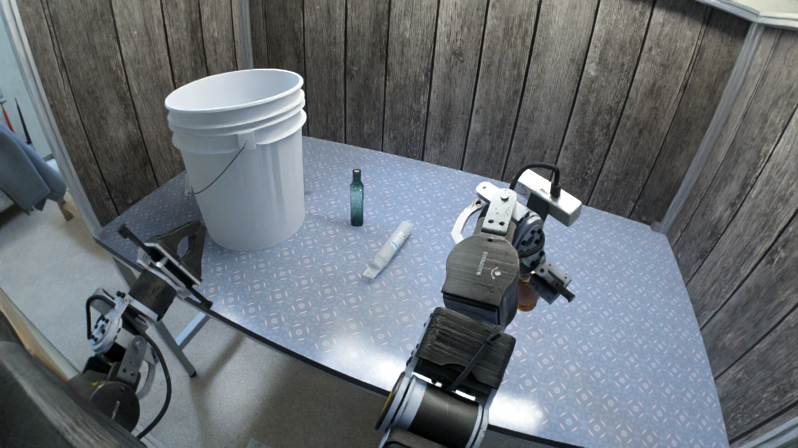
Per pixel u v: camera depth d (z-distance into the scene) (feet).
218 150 1.974
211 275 2.327
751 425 1.251
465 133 3.475
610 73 2.570
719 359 1.740
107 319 1.029
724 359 1.689
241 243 2.499
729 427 1.409
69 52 1.852
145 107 2.741
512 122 3.217
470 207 1.194
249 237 2.474
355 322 2.128
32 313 4.370
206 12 2.991
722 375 1.654
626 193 3.118
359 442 3.741
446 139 3.594
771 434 1.043
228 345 4.645
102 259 5.668
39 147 7.230
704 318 2.064
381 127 3.792
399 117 3.643
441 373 0.877
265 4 3.345
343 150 3.959
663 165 2.791
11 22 1.331
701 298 2.179
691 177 2.636
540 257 1.374
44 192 2.726
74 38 1.846
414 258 2.620
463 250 1.028
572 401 1.713
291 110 2.177
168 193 3.112
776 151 1.568
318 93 3.816
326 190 3.278
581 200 3.375
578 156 3.133
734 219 1.962
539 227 1.125
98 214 2.546
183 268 1.323
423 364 0.887
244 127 1.947
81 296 4.883
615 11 2.253
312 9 3.225
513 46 2.792
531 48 2.739
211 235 2.579
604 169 3.088
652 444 1.445
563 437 1.543
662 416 1.573
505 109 3.169
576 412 1.656
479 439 0.772
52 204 6.965
